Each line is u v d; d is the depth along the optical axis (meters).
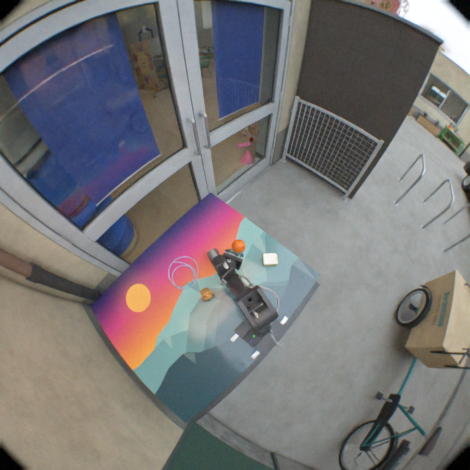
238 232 1.115
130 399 0.724
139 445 0.425
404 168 2.740
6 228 0.432
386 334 1.445
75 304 1.054
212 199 1.231
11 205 0.425
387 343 1.394
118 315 0.876
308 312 1.649
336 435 0.957
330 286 1.759
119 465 0.237
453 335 0.676
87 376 0.611
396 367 1.231
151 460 0.368
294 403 1.221
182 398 0.681
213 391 0.707
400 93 0.913
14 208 0.446
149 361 0.768
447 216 2.192
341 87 1.321
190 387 0.714
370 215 2.168
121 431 0.442
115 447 0.323
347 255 1.912
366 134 1.434
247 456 0.770
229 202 2.256
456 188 2.662
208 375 0.749
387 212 2.196
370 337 1.460
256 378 1.371
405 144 3.262
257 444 1.005
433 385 0.933
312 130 1.997
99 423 0.394
